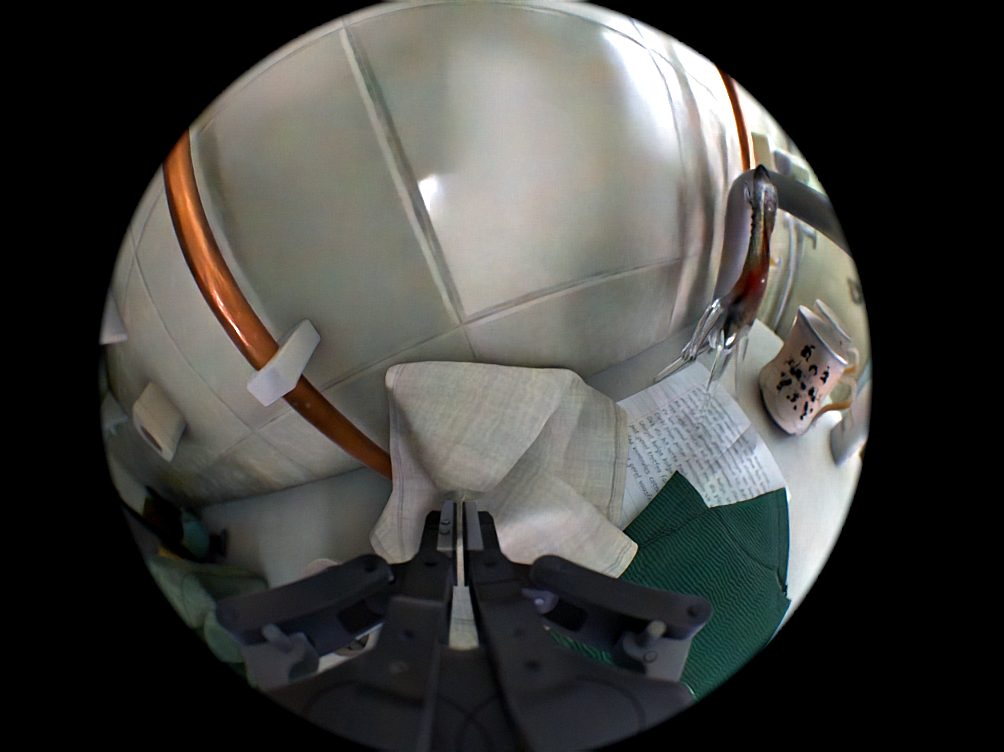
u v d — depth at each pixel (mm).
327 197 58
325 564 99
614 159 70
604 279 123
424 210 77
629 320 153
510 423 103
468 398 109
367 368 120
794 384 50
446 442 99
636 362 178
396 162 59
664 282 136
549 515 96
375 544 118
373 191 64
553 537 95
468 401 108
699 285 150
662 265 125
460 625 74
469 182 73
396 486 127
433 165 64
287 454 145
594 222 96
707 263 132
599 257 112
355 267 84
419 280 98
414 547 110
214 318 60
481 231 90
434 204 76
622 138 59
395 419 124
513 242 97
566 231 98
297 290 78
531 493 104
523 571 53
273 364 59
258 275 64
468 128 54
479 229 89
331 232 69
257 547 119
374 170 58
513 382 118
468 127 54
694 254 123
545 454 145
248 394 98
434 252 91
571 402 168
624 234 104
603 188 83
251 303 70
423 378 115
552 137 61
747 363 124
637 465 120
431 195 73
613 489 115
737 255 83
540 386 123
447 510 85
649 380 161
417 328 114
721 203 85
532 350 146
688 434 117
